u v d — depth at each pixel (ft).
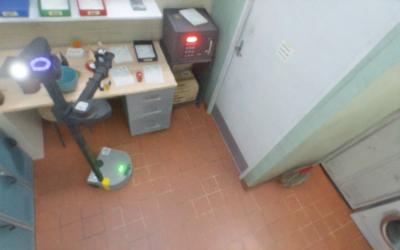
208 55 6.665
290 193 7.621
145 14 5.217
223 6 6.109
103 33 6.004
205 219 6.545
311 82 4.184
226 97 7.328
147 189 6.669
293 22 4.260
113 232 5.864
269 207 7.178
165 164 7.236
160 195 6.652
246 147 6.859
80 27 5.643
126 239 5.840
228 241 6.344
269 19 4.813
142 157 7.198
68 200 6.056
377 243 6.915
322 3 3.656
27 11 4.265
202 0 6.303
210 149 7.914
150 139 7.624
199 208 6.687
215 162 7.671
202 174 7.319
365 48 3.108
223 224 6.576
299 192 7.722
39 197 5.945
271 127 5.548
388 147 6.163
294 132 4.702
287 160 5.681
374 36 2.998
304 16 4.014
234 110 7.036
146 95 5.967
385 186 6.460
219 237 6.353
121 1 5.303
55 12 4.428
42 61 2.699
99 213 6.043
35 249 5.311
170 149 7.577
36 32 5.349
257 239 6.546
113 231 5.877
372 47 3.026
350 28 3.344
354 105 3.745
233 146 7.628
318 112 4.046
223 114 7.794
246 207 7.014
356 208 7.849
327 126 4.260
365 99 3.694
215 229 6.451
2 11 4.089
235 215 6.798
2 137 4.904
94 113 3.474
